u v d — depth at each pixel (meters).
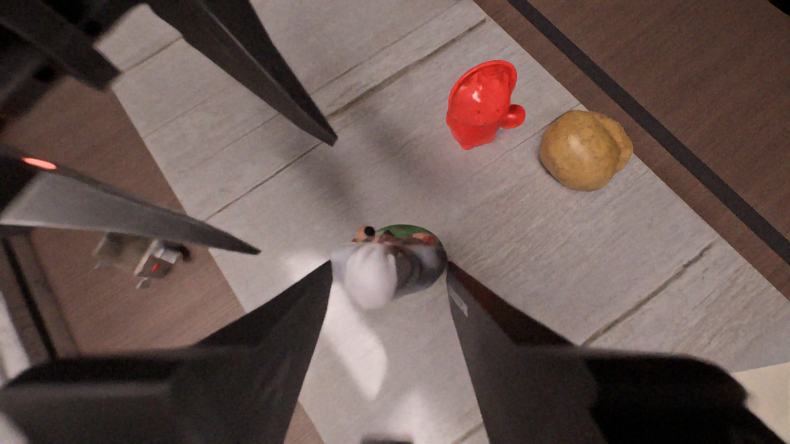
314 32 0.350
